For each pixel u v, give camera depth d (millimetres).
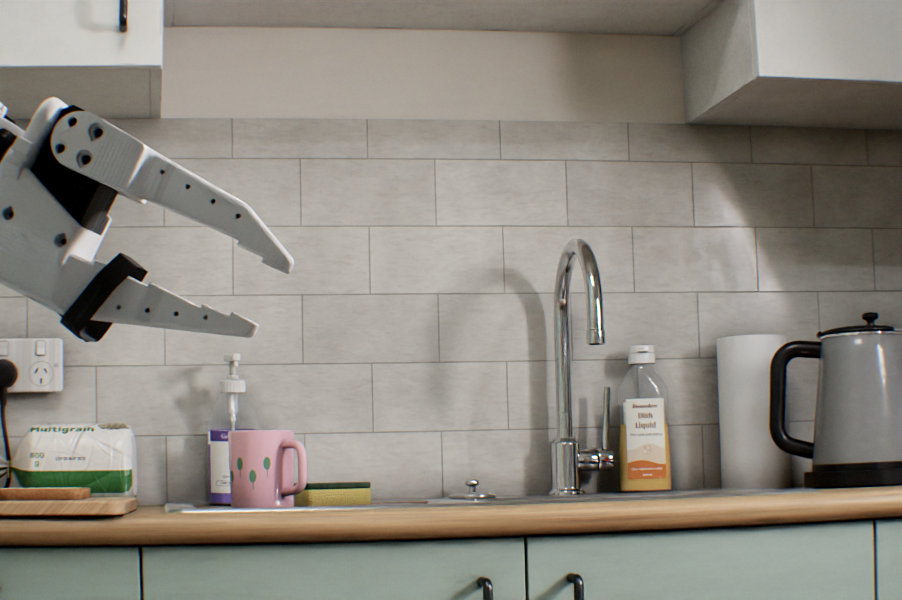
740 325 2557
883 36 2305
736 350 2444
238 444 2027
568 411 2440
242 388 2348
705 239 2562
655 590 1903
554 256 2516
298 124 2468
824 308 2586
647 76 2583
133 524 1788
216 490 2319
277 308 2434
